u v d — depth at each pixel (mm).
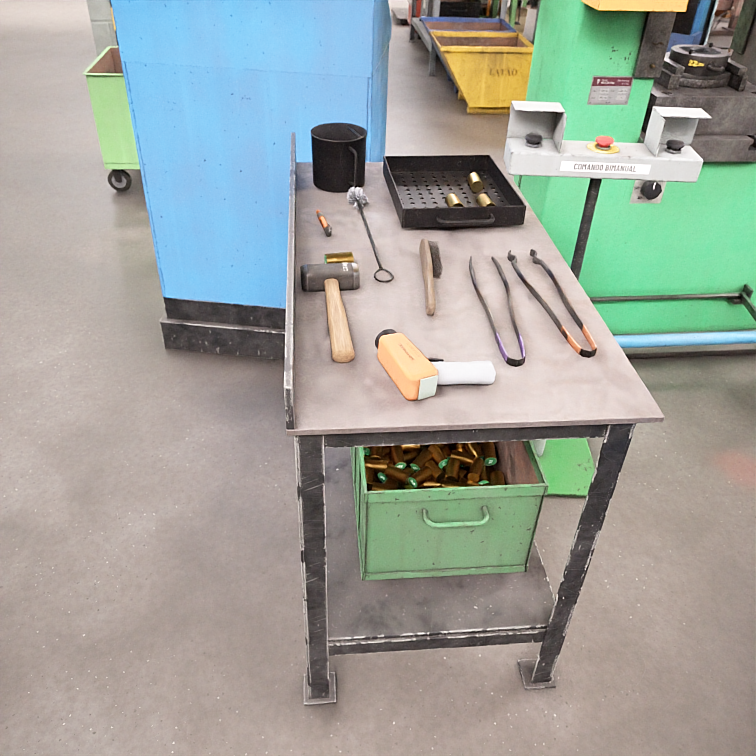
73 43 6322
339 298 1279
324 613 1340
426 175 1804
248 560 1821
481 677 1582
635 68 2092
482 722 1500
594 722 1508
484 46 5132
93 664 1578
